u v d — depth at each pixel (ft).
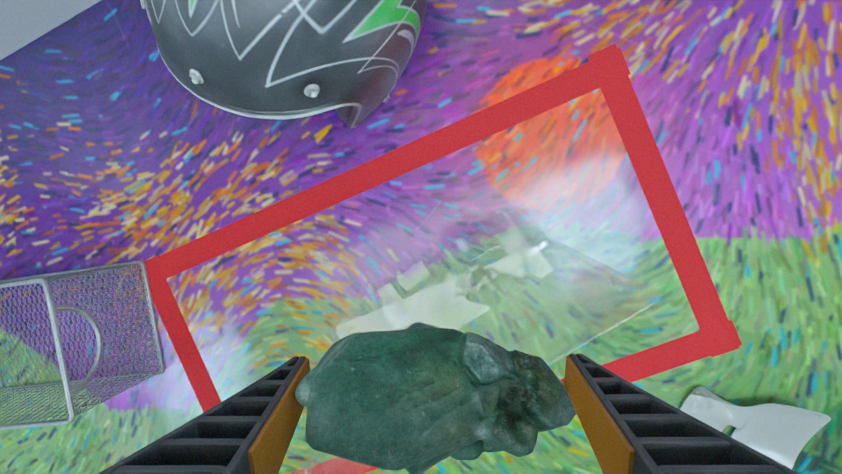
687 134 1.734
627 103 1.753
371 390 0.418
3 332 2.244
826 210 1.690
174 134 2.028
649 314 1.809
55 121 2.105
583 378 0.418
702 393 1.744
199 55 1.182
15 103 2.126
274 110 1.317
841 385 1.734
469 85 1.831
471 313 1.909
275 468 0.372
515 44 1.793
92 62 2.053
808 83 1.663
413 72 1.858
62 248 2.157
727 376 1.788
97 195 2.107
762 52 1.675
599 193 1.797
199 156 2.020
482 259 1.883
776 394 1.769
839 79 1.648
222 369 2.094
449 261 1.903
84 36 2.048
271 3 1.091
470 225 1.878
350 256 1.962
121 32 2.021
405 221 1.915
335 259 1.972
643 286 1.803
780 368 1.759
